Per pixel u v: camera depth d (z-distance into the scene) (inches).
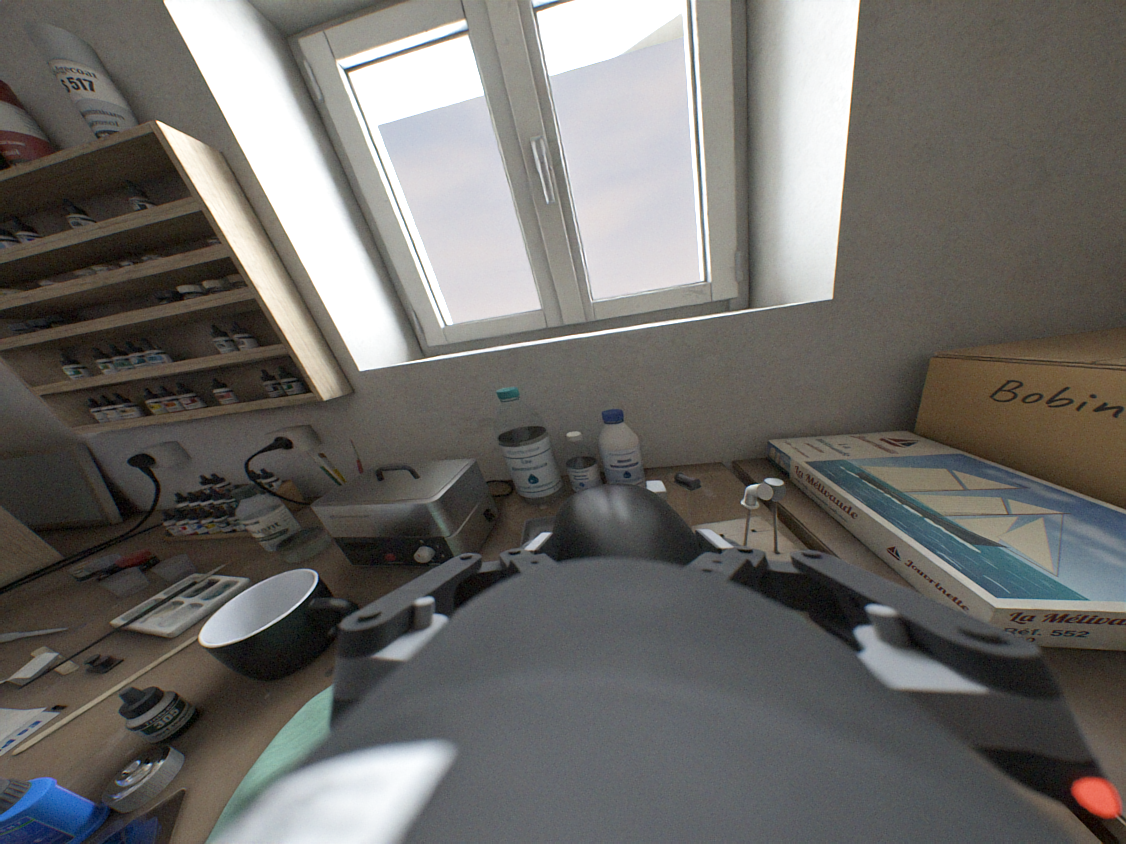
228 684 11.65
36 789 7.70
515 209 25.01
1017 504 12.03
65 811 7.86
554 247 24.82
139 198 17.06
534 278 27.05
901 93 14.03
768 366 19.61
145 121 17.14
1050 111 13.84
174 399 22.84
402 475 17.30
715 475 20.95
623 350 20.02
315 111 23.54
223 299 18.08
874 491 14.08
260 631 10.58
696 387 20.61
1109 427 11.63
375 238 27.01
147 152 16.08
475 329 28.65
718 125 21.20
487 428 23.42
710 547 4.96
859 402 20.04
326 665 11.80
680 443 22.46
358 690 2.59
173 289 20.85
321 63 21.74
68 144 17.96
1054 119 13.93
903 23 13.15
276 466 27.00
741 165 22.68
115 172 17.13
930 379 17.23
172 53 15.80
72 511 28.85
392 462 25.63
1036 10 12.68
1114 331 15.32
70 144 17.96
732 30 19.91
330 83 22.15
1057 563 9.48
